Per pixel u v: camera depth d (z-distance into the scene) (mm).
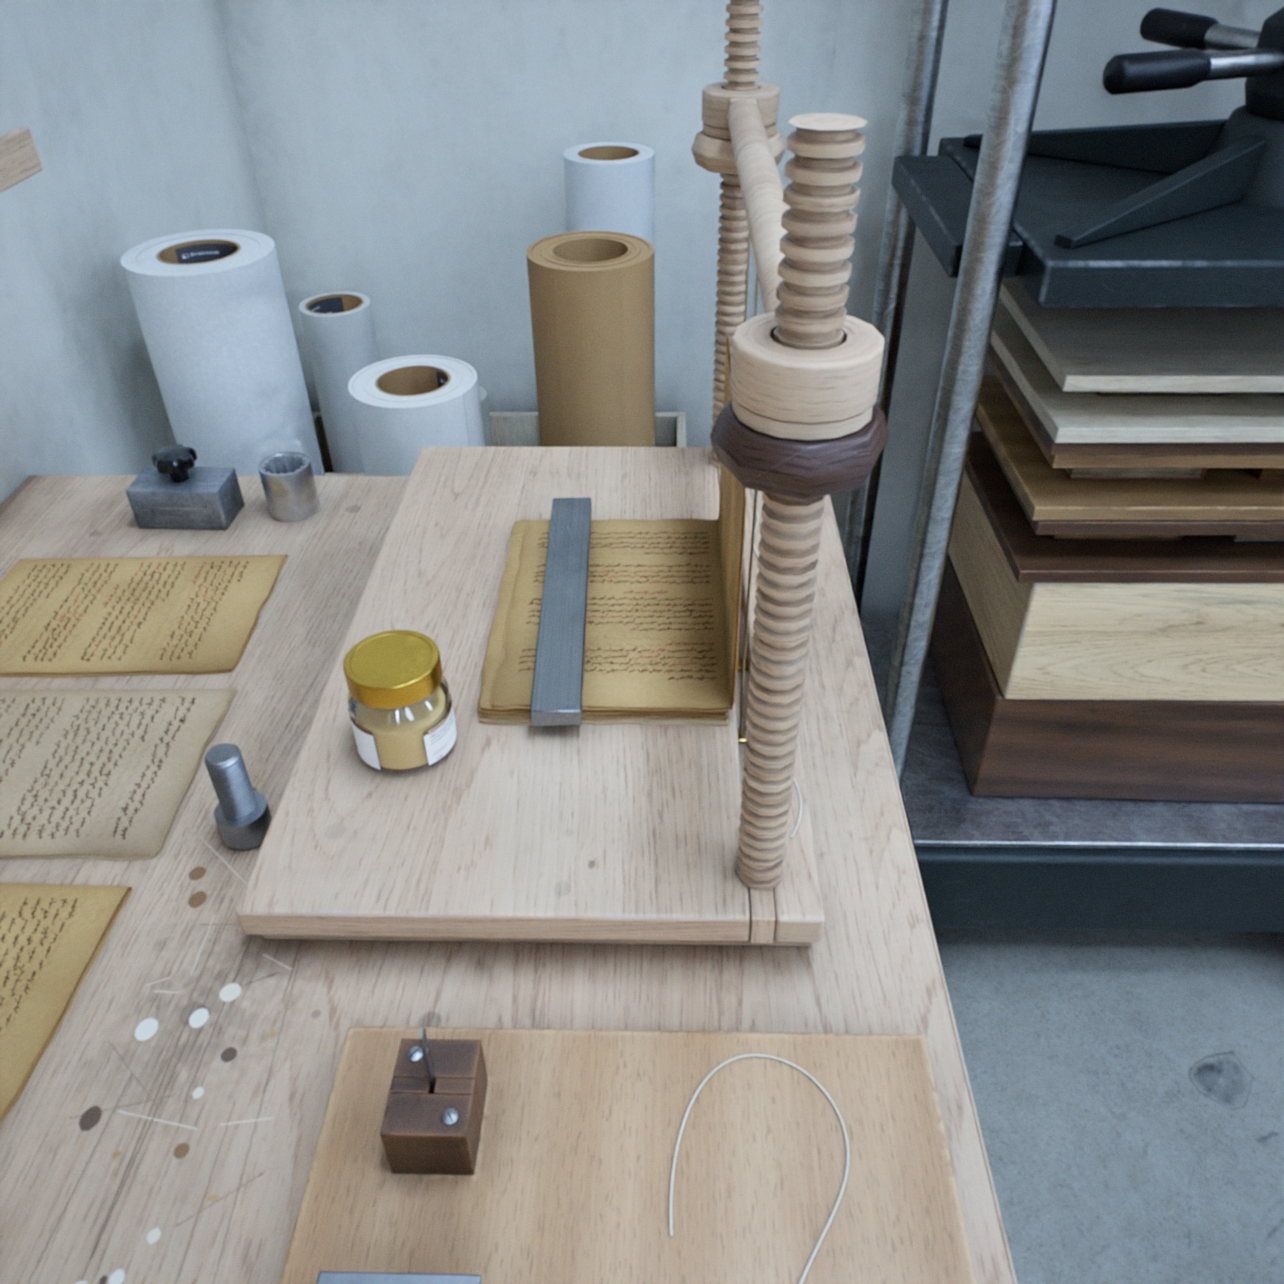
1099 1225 1304
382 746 599
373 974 556
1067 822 1471
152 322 1056
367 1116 476
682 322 1658
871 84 1447
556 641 673
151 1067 515
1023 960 1608
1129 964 1601
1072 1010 1540
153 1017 537
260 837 624
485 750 626
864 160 1506
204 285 1027
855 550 1680
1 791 661
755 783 498
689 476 888
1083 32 1403
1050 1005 1547
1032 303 1276
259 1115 495
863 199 1539
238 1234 453
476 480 887
